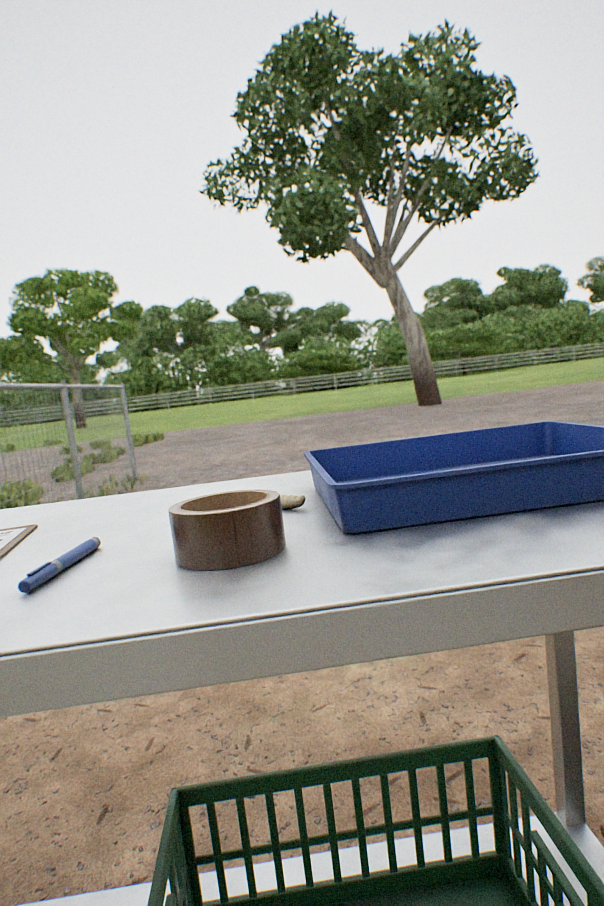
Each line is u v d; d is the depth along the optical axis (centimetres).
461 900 90.1
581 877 67.1
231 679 39.4
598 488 56.8
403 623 40.0
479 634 40.5
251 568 49.0
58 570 53.4
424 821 91.8
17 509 93.4
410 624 40.0
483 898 90.0
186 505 55.0
